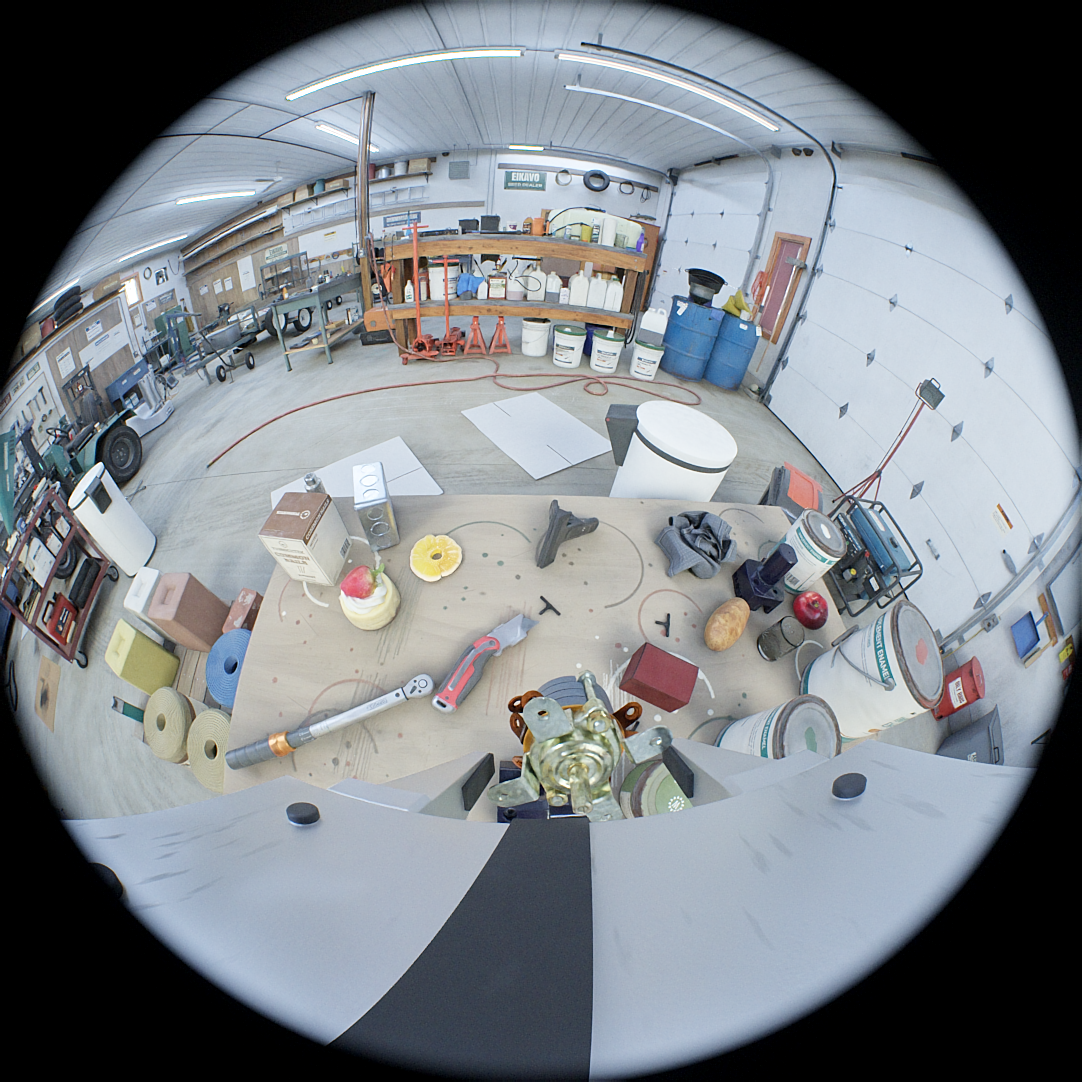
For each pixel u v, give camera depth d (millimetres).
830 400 2104
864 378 1642
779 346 2683
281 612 377
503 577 457
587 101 1406
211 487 1510
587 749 89
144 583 657
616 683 370
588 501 573
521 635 389
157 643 678
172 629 644
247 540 1289
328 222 4083
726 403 2856
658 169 3513
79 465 857
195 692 684
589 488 1720
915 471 1298
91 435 998
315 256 4689
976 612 701
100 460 1056
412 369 2642
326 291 2319
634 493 1018
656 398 2622
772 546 547
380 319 2968
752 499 1835
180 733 429
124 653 458
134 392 2181
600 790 93
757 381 3170
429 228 4832
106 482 692
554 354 2835
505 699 349
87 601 606
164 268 2486
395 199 3982
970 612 757
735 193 2244
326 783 251
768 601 421
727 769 59
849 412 1904
